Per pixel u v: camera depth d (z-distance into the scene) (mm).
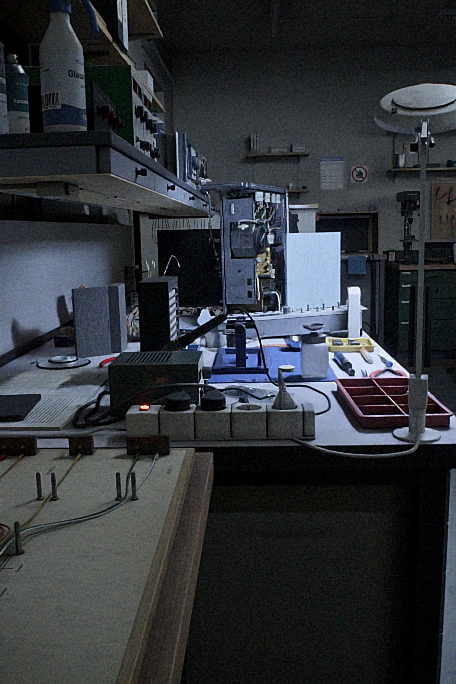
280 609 1043
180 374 1076
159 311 1337
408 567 1022
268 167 5914
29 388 1309
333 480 964
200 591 1044
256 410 970
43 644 464
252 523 1020
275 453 945
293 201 5956
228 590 1041
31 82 1206
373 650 1049
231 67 5780
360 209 5944
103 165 897
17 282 1719
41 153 888
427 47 5683
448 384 4605
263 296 2123
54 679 426
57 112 904
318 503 1010
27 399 1177
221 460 950
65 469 817
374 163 5871
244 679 1068
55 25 897
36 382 1361
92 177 914
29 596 527
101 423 1048
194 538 664
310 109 5814
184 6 4557
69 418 1097
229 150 5903
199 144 5904
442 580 1026
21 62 1943
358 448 939
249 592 1040
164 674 457
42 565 578
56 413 1121
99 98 1015
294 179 5923
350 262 5462
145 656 477
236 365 1416
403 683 1058
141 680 451
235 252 2092
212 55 5769
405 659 1050
